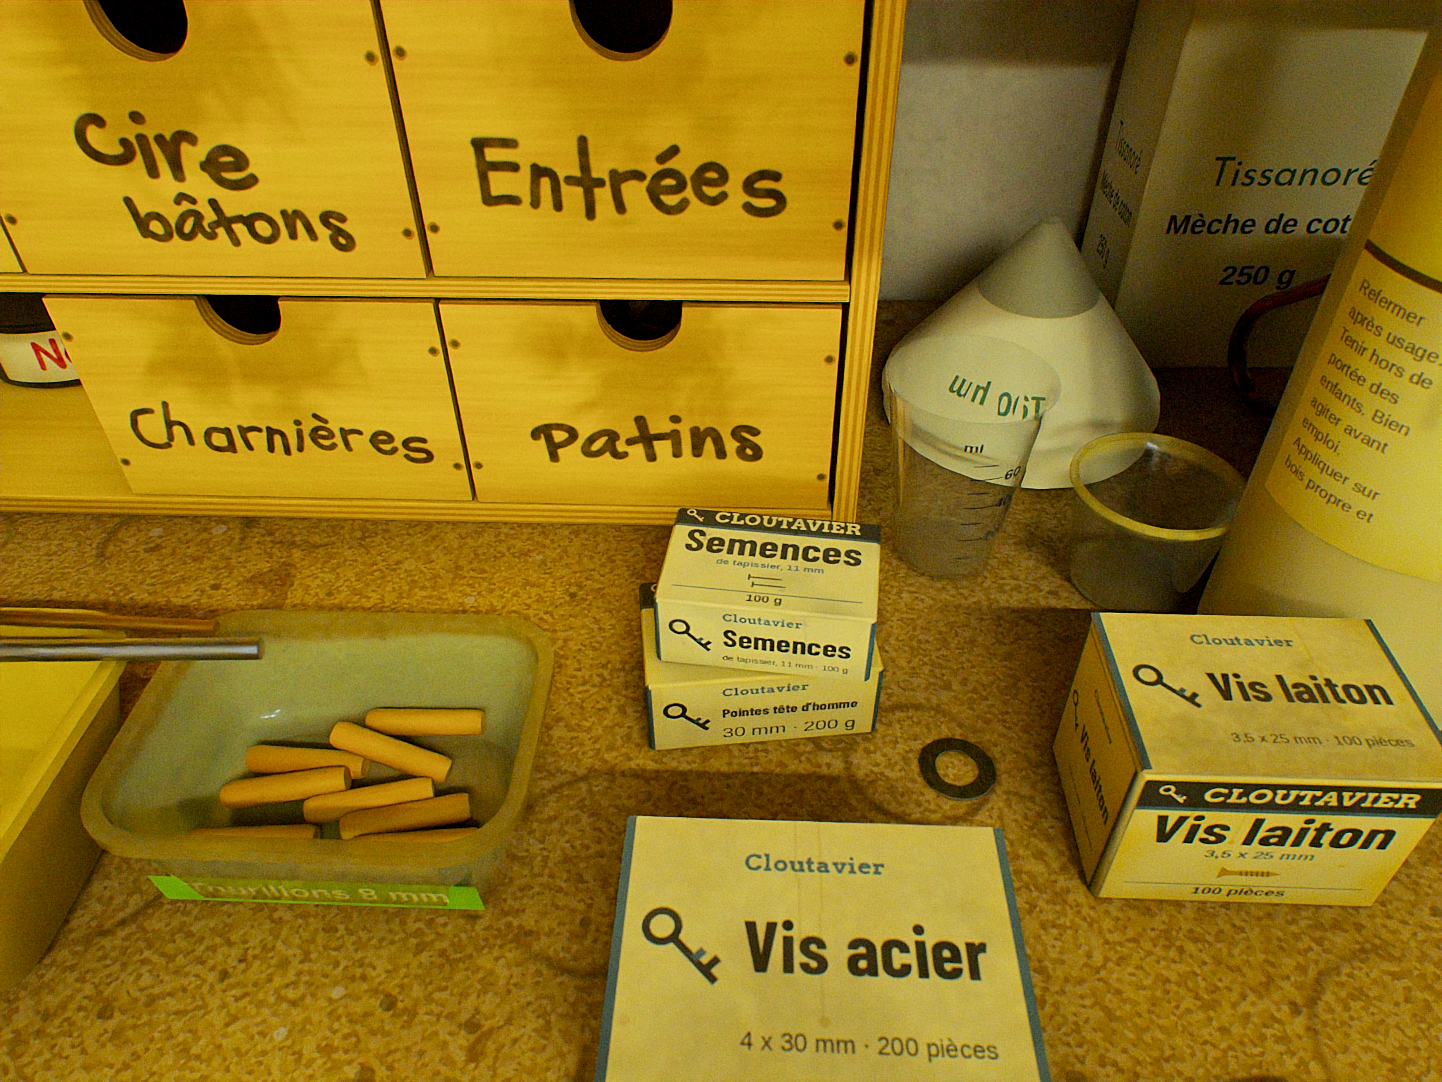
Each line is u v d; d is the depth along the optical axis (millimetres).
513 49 291
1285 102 406
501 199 320
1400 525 265
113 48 294
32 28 292
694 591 290
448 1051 249
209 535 397
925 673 340
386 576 379
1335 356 266
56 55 296
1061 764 305
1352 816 249
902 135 496
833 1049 200
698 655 300
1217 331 470
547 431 373
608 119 303
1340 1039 249
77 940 271
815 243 325
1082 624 356
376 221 325
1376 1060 245
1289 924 272
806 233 323
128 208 325
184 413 376
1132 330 470
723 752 316
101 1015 256
